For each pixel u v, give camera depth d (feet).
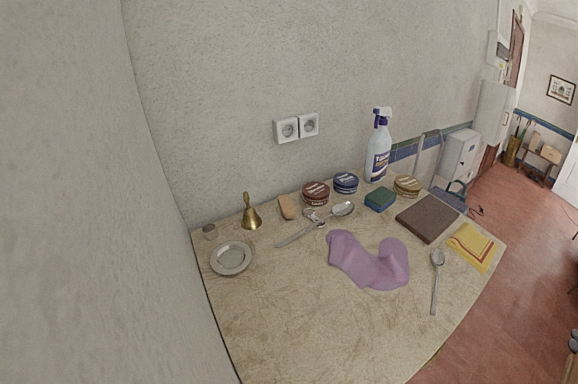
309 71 1.829
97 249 0.314
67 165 0.276
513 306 3.227
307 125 2.056
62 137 0.268
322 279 1.530
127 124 0.793
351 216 2.049
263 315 1.332
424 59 2.431
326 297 1.410
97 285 0.270
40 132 0.201
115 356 0.224
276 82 1.749
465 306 1.164
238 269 1.600
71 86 0.311
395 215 2.007
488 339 2.888
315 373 1.010
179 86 1.397
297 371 1.027
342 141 2.473
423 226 1.771
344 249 1.681
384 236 1.807
